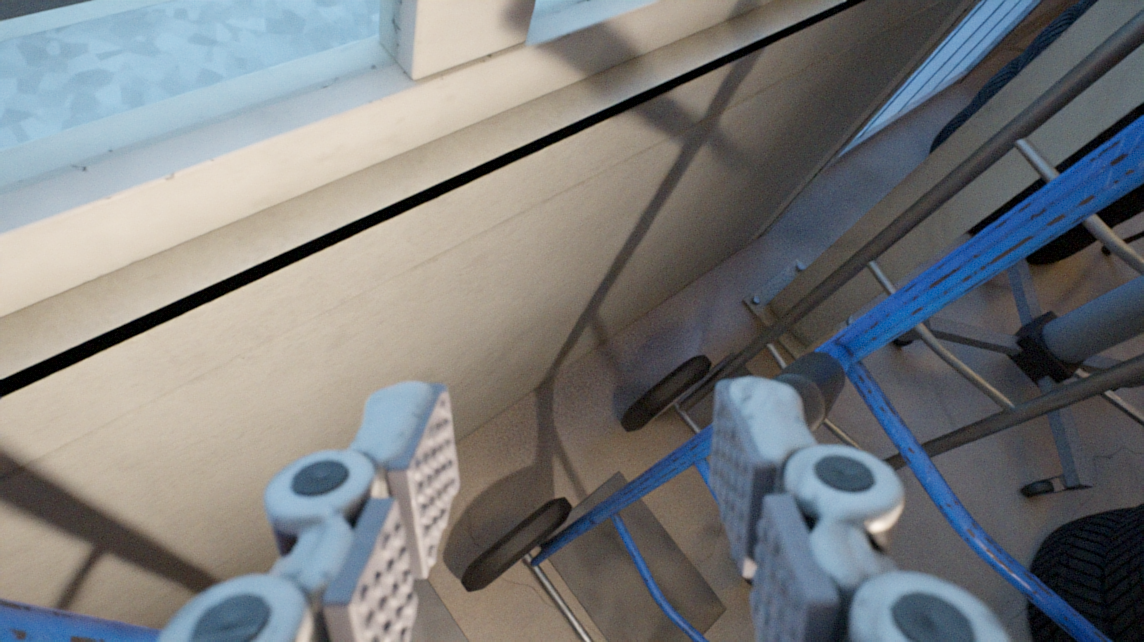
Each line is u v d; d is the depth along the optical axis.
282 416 0.693
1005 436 1.881
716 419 0.115
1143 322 1.603
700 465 0.766
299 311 0.540
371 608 0.080
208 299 0.977
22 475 0.470
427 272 0.642
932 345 0.980
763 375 1.761
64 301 0.426
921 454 0.501
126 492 0.598
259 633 0.069
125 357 0.438
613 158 0.720
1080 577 1.532
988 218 2.168
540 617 1.344
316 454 0.098
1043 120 0.761
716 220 1.363
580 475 1.503
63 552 0.612
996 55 2.782
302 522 0.086
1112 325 1.654
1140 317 1.599
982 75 2.742
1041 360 1.817
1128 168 0.326
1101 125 1.088
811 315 1.754
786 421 0.103
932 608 0.069
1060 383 1.820
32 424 0.431
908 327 0.469
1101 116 1.082
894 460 1.175
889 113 2.268
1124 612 1.413
